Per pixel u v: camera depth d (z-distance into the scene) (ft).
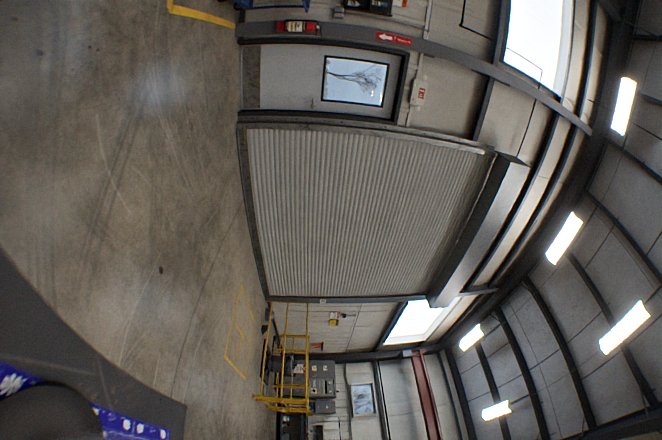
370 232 13.066
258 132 9.062
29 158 0.706
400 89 8.588
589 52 5.895
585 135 9.993
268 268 14.201
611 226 8.852
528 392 12.553
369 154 10.191
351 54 7.990
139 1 1.571
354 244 13.526
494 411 13.037
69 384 0.187
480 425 16.110
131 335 2.816
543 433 7.896
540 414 9.681
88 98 1.556
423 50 7.334
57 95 0.904
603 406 4.269
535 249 15.086
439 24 7.183
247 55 7.563
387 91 9.029
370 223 12.690
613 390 4.193
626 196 7.299
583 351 8.780
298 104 9.138
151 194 3.858
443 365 24.479
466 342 20.293
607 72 5.785
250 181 10.404
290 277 14.896
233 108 8.065
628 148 6.653
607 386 4.871
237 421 7.383
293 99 8.983
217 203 7.633
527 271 16.906
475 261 13.619
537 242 14.959
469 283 18.559
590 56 5.874
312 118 9.154
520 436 10.290
